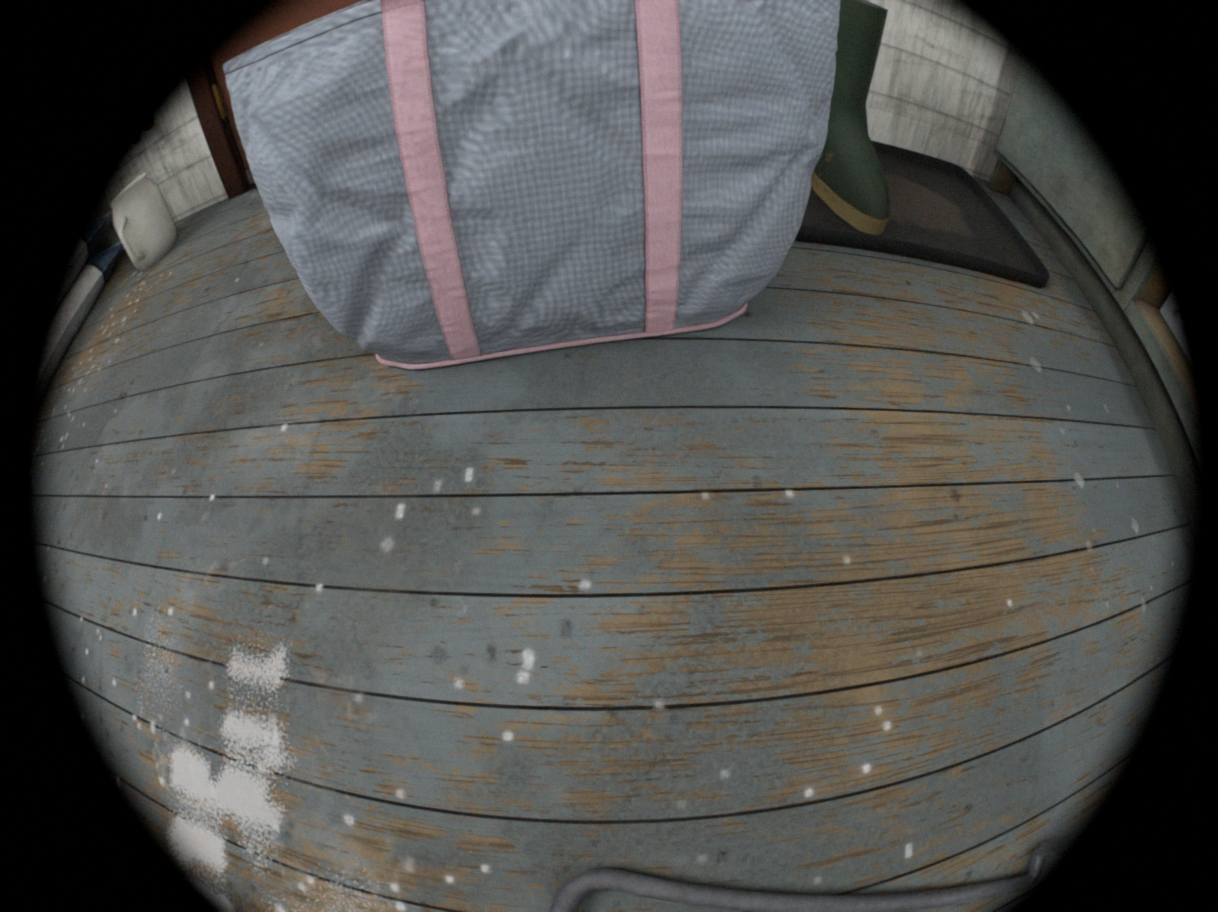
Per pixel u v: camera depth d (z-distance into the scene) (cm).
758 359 50.3
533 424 46.7
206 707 32.8
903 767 31.4
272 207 33.2
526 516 42.4
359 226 35.0
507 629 37.9
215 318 57.7
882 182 57.8
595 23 24.5
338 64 23.2
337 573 39.8
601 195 36.0
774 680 35.7
